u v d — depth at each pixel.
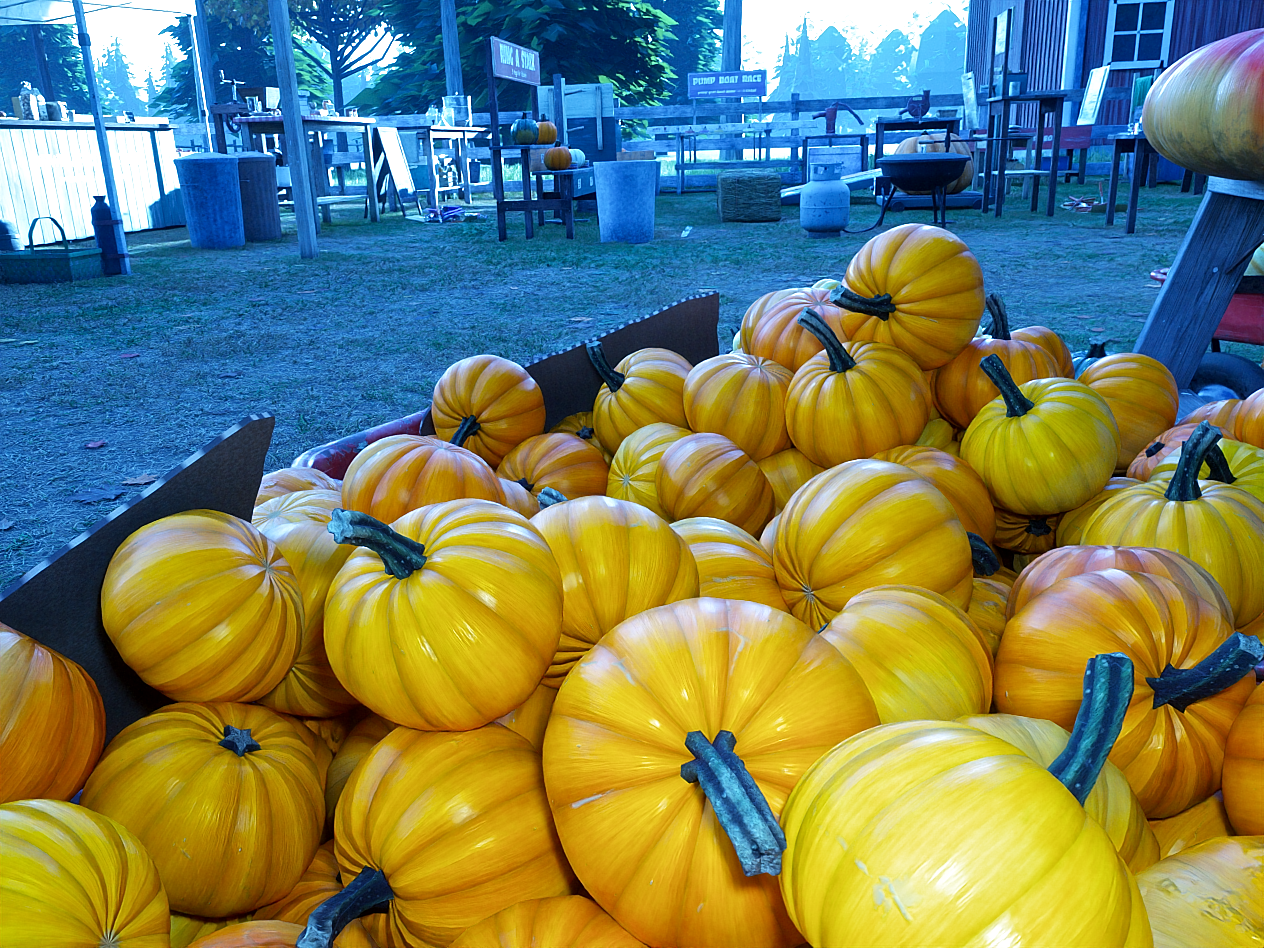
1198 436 0.511
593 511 0.392
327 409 2.519
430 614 0.319
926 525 0.399
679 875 0.263
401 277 5.174
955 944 0.191
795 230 6.871
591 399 0.910
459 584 0.324
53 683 0.357
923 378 0.661
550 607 0.339
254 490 0.477
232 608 0.398
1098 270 4.530
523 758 0.341
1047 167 11.830
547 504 0.459
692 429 0.739
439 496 0.496
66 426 2.451
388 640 0.321
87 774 0.373
